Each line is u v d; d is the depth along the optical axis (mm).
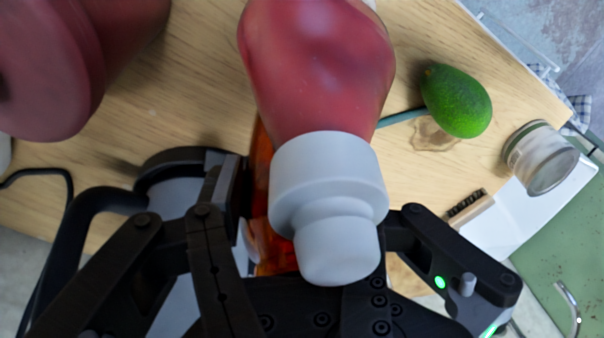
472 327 62
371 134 81
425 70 283
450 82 275
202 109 168
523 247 938
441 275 84
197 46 149
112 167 114
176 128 155
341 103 70
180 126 157
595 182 940
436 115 279
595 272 775
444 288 83
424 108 316
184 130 161
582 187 954
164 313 69
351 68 86
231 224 63
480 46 328
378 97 93
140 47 95
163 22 120
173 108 149
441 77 275
